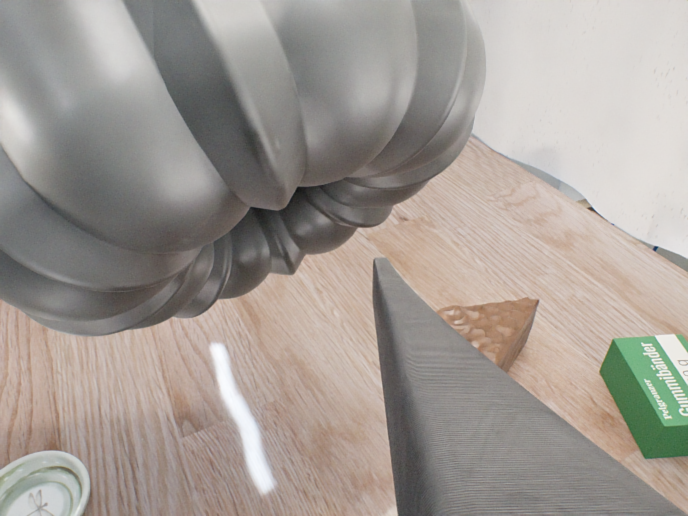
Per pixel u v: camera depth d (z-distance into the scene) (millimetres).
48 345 589
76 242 161
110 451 483
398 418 78
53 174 142
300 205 281
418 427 67
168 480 459
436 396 72
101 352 579
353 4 146
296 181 171
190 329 603
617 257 682
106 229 154
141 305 228
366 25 149
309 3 143
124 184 142
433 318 98
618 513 51
